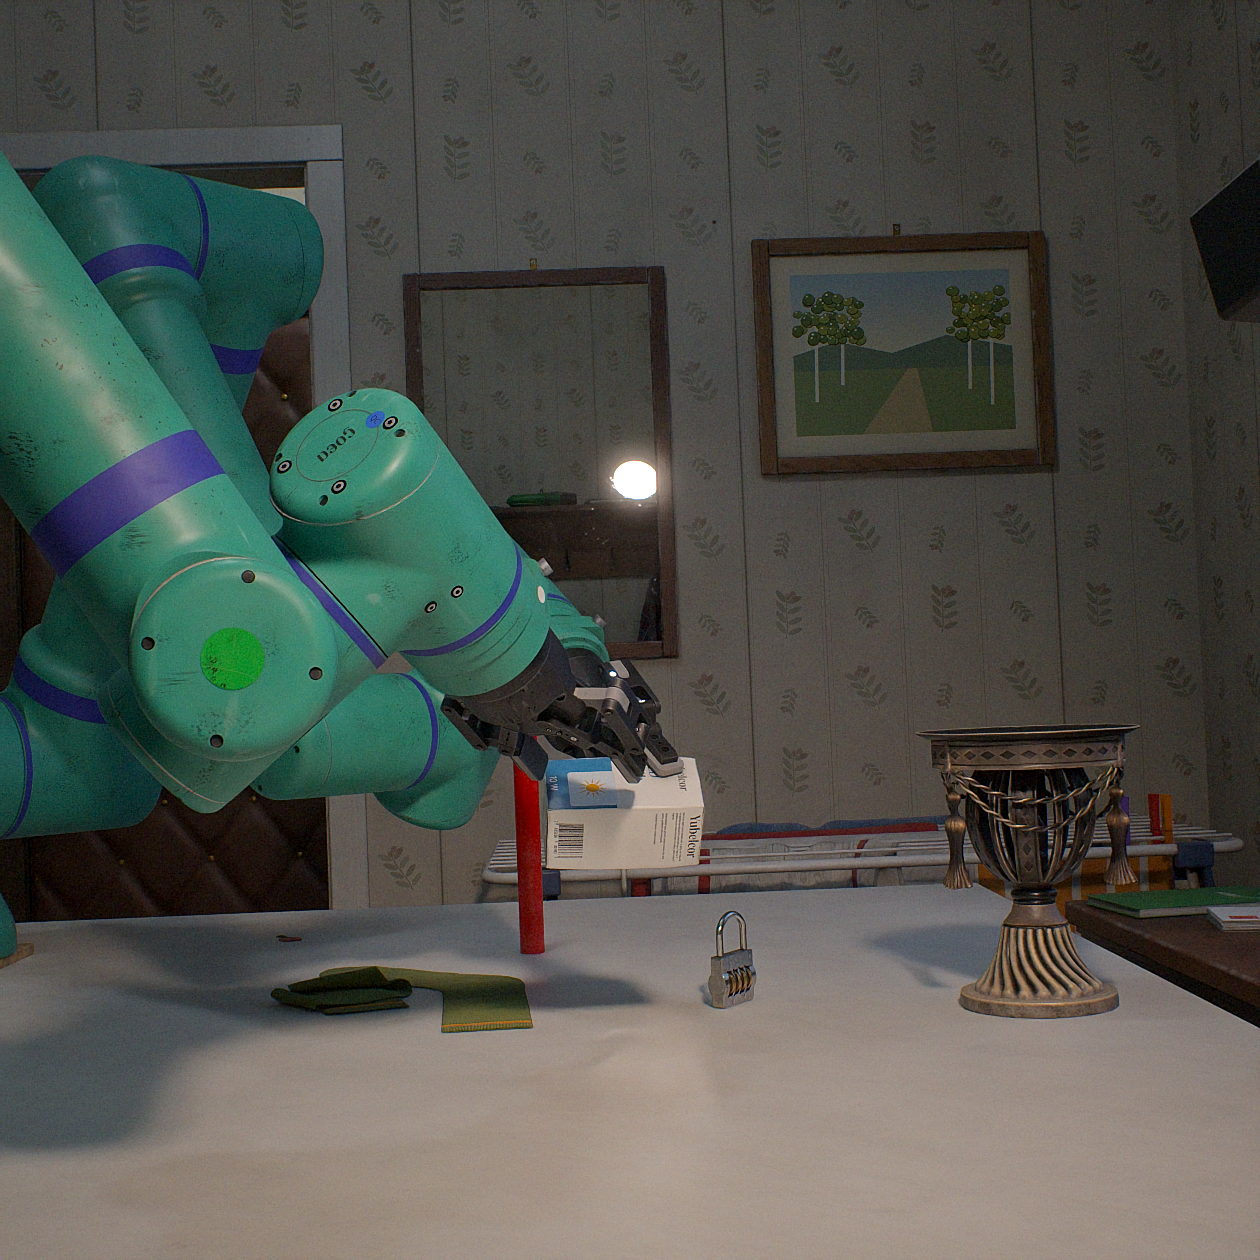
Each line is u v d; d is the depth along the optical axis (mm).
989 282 3018
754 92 3025
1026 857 1380
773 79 3027
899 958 1678
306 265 1779
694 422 3002
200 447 890
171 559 853
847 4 3036
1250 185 388
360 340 2986
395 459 982
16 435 852
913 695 3001
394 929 2036
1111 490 3024
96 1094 1223
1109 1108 1071
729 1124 1069
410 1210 916
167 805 4006
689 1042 1320
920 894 2167
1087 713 3010
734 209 3017
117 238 1595
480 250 2999
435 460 1006
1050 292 3032
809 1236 847
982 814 1459
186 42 2992
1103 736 1364
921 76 3036
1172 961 1843
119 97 2985
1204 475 2972
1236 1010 1714
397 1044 1357
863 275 3011
